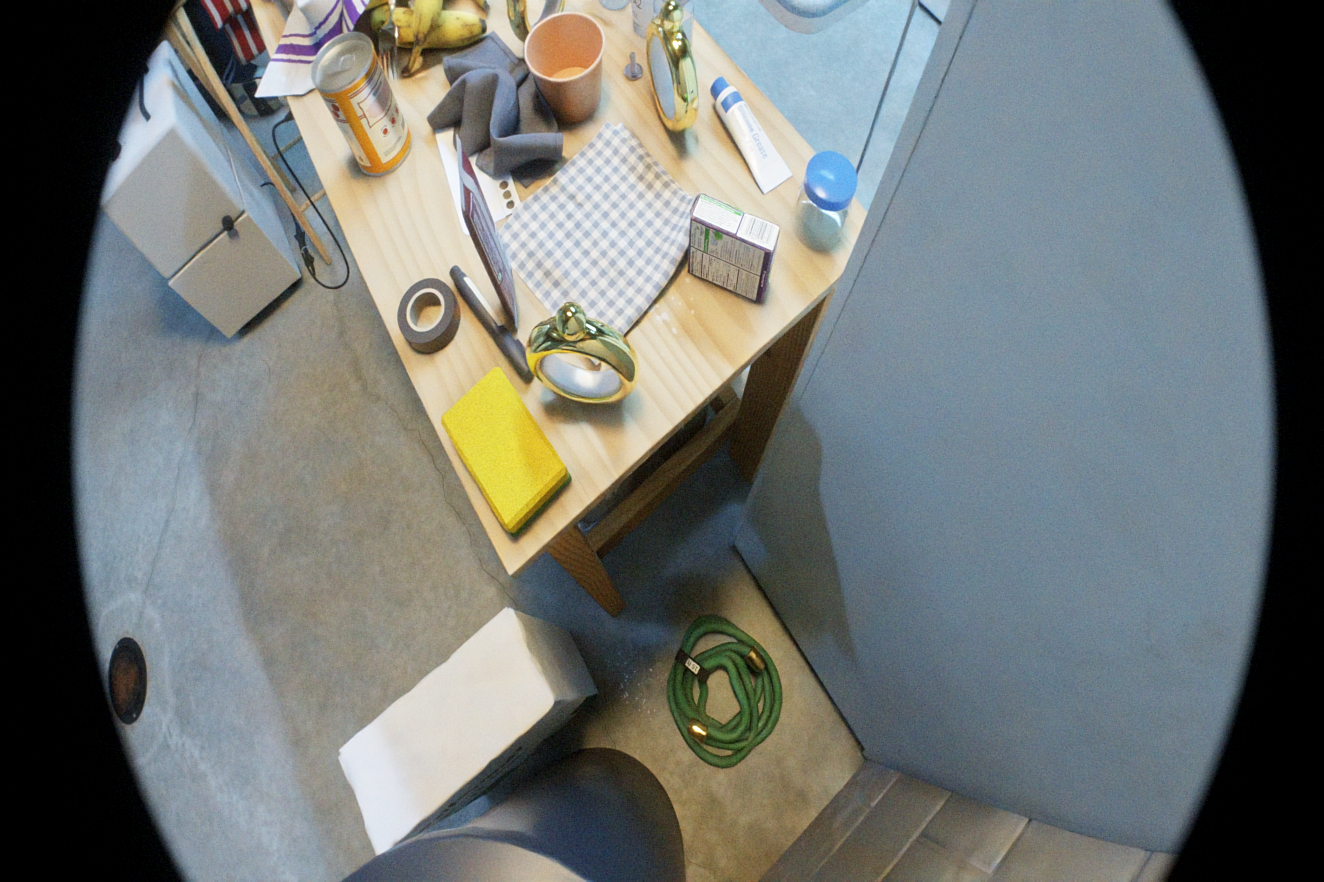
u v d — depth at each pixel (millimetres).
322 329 1457
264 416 1382
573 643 1202
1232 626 245
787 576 989
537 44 602
